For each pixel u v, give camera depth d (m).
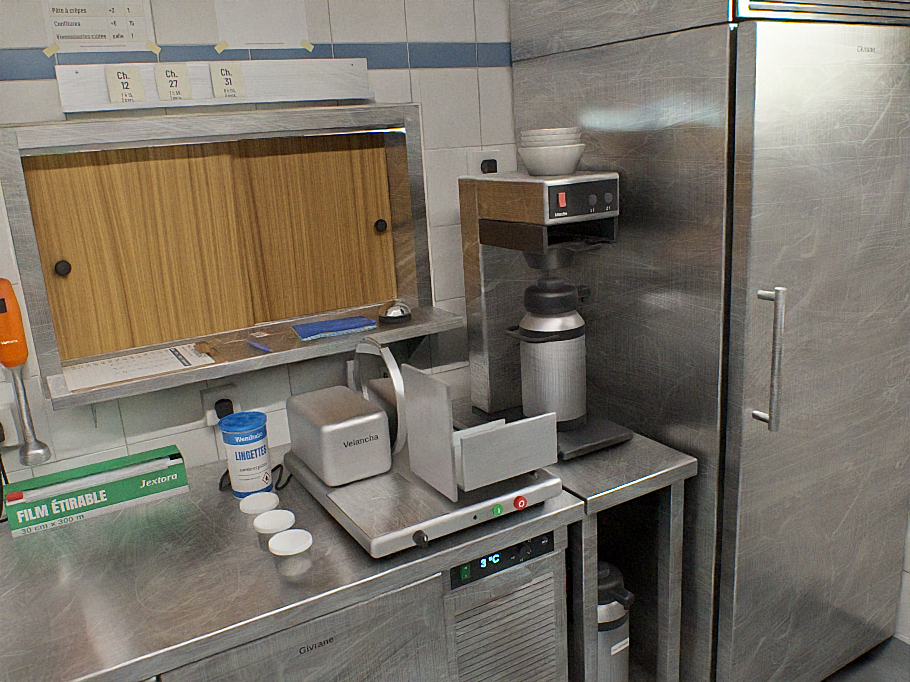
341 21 1.845
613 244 1.872
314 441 1.565
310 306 2.089
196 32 1.688
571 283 2.043
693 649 1.893
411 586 1.400
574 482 1.656
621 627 1.852
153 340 1.876
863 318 1.777
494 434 1.445
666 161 1.673
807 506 1.814
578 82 1.869
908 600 2.149
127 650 1.184
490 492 1.503
